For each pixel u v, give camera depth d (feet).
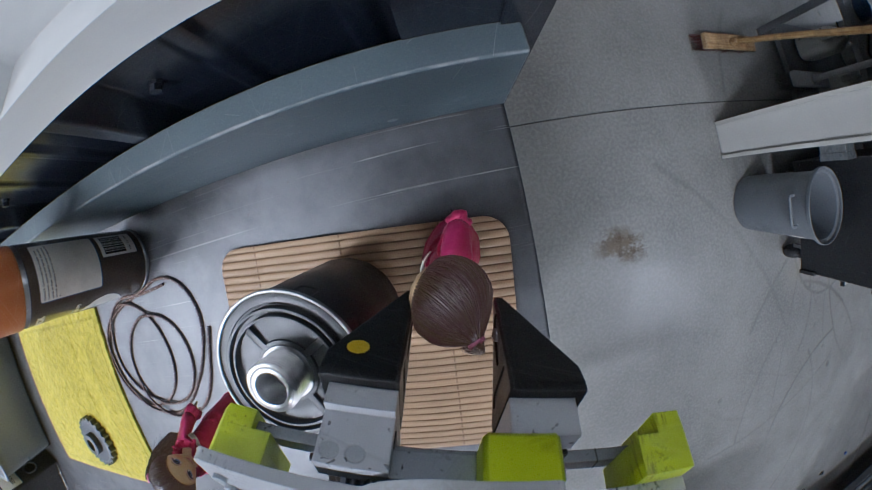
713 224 3.663
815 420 3.873
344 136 0.839
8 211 0.564
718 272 3.723
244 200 0.904
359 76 0.537
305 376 0.491
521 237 0.879
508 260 0.873
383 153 0.873
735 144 3.238
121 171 0.577
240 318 0.513
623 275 3.796
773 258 3.645
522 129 3.683
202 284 0.939
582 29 3.503
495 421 0.413
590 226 3.758
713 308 3.775
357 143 0.873
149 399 1.009
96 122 0.418
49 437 1.147
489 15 0.490
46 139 0.429
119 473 1.080
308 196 0.894
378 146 0.872
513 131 3.691
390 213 0.889
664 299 3.800
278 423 0.519
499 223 0.864
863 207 1.948
